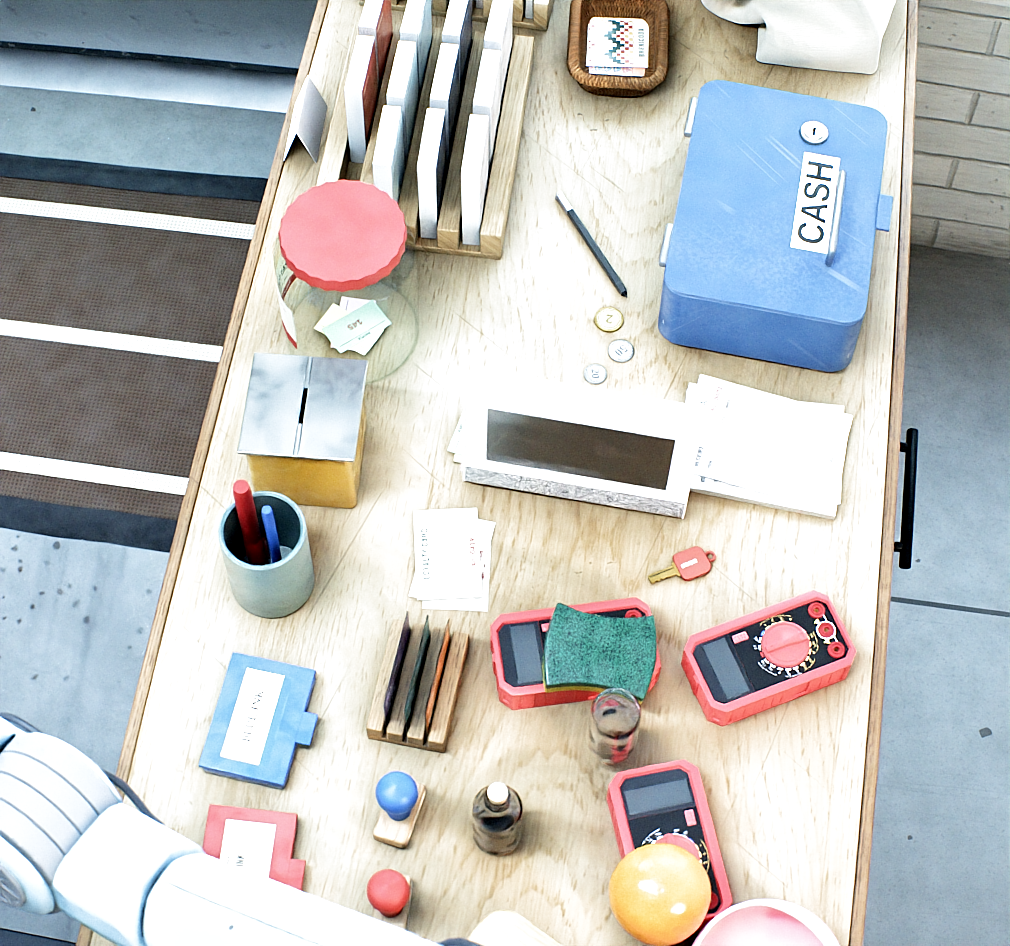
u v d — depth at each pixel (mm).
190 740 1612
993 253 2941
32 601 2665
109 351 2853
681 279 1723
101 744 2565
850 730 1618
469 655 1651
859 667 1646
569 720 1623
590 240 1846
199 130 3058
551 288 1828
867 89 1949
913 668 2621
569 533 1706
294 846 1564
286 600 1641
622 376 1783
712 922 1480
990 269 2937
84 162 3028
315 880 1555
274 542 1589
